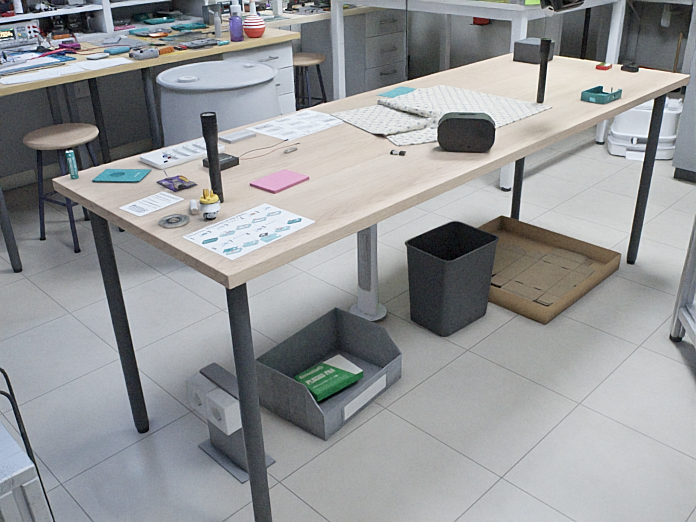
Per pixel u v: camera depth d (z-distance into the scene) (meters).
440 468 1.772
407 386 2.079
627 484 1.703
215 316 2.462
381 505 1.667
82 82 3.727
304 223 1.335
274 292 2.605
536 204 3.297
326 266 2.782
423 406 1.994
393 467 1.780
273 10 3.975
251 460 1.443
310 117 2.003
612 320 2.374
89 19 3.487
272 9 4.131
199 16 3.819
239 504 1.680
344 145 1.763
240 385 1.354
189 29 3.535
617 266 2.681
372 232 2.263
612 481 1.714
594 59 5.993
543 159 3.868
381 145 1.756
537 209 3.244
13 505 0.619
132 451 1.853
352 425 1.929
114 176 1.586
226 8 3.945
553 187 3.488
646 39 5.624
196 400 1.749
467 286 2.268
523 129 1.852
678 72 5.525
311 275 2.718
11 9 3.157
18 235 3.126
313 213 1.378
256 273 1.200
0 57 2.777
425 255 2.215
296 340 2.075
